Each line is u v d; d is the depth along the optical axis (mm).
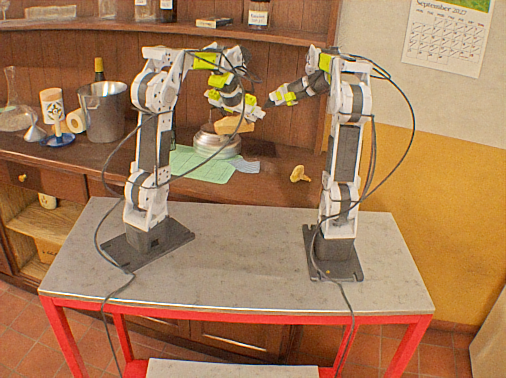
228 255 952
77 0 1504
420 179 1566
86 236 964
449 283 1777
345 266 931
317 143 1510
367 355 1787
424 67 1349
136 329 1789
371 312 825
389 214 1156
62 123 1634
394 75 1394
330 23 1161
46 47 1653
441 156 1495
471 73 1306
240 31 1253
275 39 1228
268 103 1158
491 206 1535
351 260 951
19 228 1755
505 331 1425
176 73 807
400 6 1267
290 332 1571
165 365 1400
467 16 1212
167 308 808
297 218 1107
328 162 895
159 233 923
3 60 1748
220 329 1608
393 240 1047
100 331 1784
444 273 1756
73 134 1569
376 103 1464
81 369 955
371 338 1879
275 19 1372
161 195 888
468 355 1774
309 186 1335
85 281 830
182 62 808
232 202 1244
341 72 900
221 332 1617
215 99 1156
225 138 1429
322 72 1047
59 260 877
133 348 1726
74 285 815
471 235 1625
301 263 946
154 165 862
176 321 1667
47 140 1488
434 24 1261
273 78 1486
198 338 1679
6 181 1523
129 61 1593
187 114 1652
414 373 1692
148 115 837
